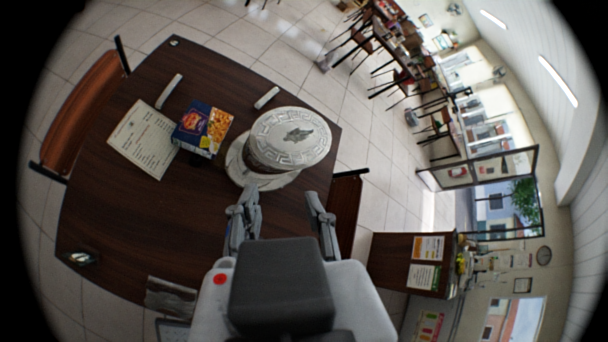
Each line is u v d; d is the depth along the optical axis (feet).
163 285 0.949
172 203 1.167
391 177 7.665
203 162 1.363
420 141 10.116
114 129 0.839
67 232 0.452
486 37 7.586
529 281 3.866
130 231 0.905
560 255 2.728
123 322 1.619
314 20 6.465
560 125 2.719
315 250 0.211
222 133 1.357
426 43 13.043
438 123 9.363
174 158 1.207
